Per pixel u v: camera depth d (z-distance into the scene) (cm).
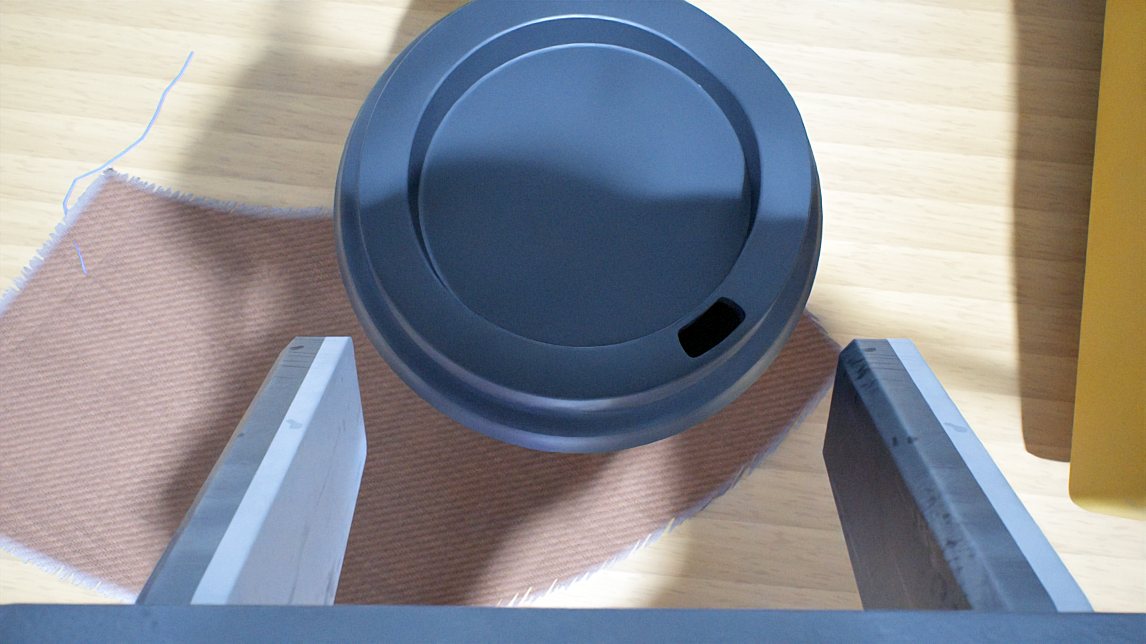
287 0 28.3
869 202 27.3
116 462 25.8
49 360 26.3
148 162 27.4
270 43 28.1
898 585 10.5
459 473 25.8
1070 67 28.0
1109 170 24.4
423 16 28.2
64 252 26.8
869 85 27.9
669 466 25.8
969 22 28.3
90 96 27.7
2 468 25.8
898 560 10.5
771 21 28.2
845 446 12.6
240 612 6.9
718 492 25.9
